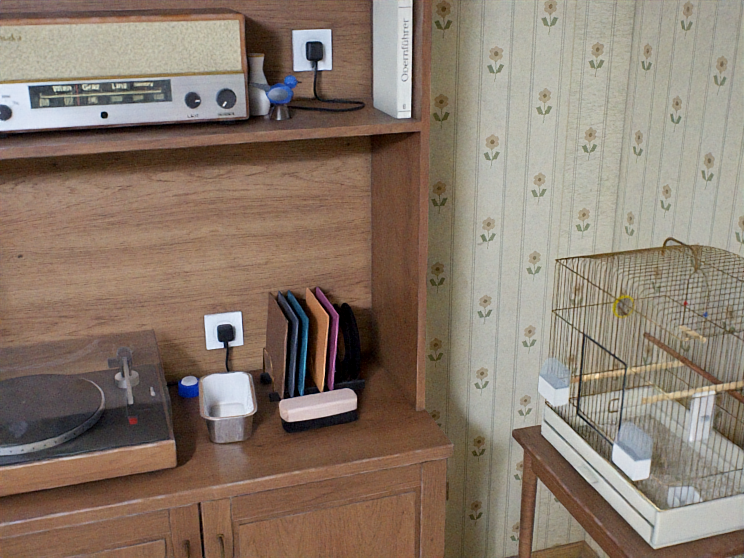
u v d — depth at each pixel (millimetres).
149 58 1568
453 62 2022
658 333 2175
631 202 2223
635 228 2219
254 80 1733
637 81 2143
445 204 2135
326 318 1881
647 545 1571
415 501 1813
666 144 2062
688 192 2006
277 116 1705
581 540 2645
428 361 2268
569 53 2104
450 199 2135
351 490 1749
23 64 1508
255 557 1733
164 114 1607
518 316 2308
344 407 1841
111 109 1576
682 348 2090
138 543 1646
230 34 1597
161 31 1559
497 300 2272
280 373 1910
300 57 1878
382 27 1734
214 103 1628
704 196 1954
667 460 1806
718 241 1927
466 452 2403
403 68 1684
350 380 1990
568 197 2235
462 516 2473
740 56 1800
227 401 1943
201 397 1828
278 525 1724
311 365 1948
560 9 2059
